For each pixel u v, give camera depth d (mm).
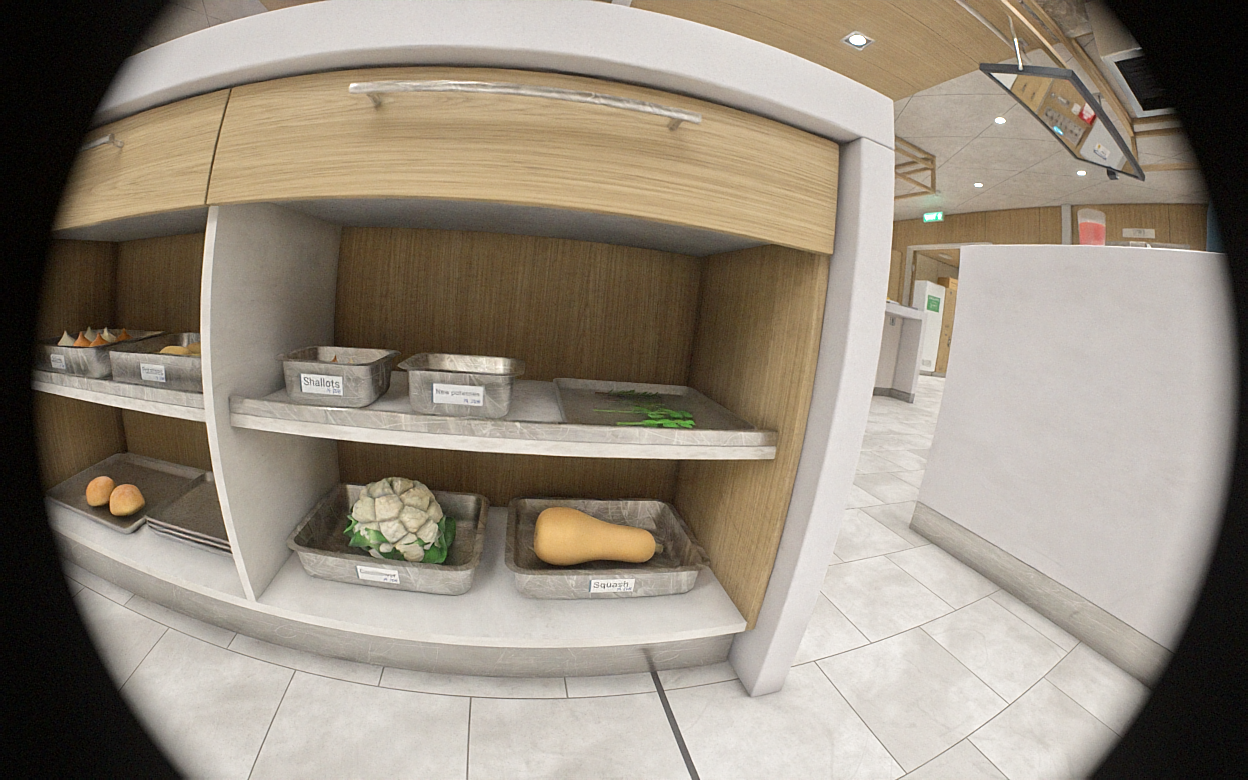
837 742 474
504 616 565
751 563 621
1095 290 642
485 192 400
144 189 278
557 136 404
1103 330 626
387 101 354
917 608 806
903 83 2272
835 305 512
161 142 272
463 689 540
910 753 422
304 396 502
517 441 510
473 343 829
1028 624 665
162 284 613
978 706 478
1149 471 480
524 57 365
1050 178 2805
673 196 442
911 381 3856
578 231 711
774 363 613
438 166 383
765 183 461
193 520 503
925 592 867
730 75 398
